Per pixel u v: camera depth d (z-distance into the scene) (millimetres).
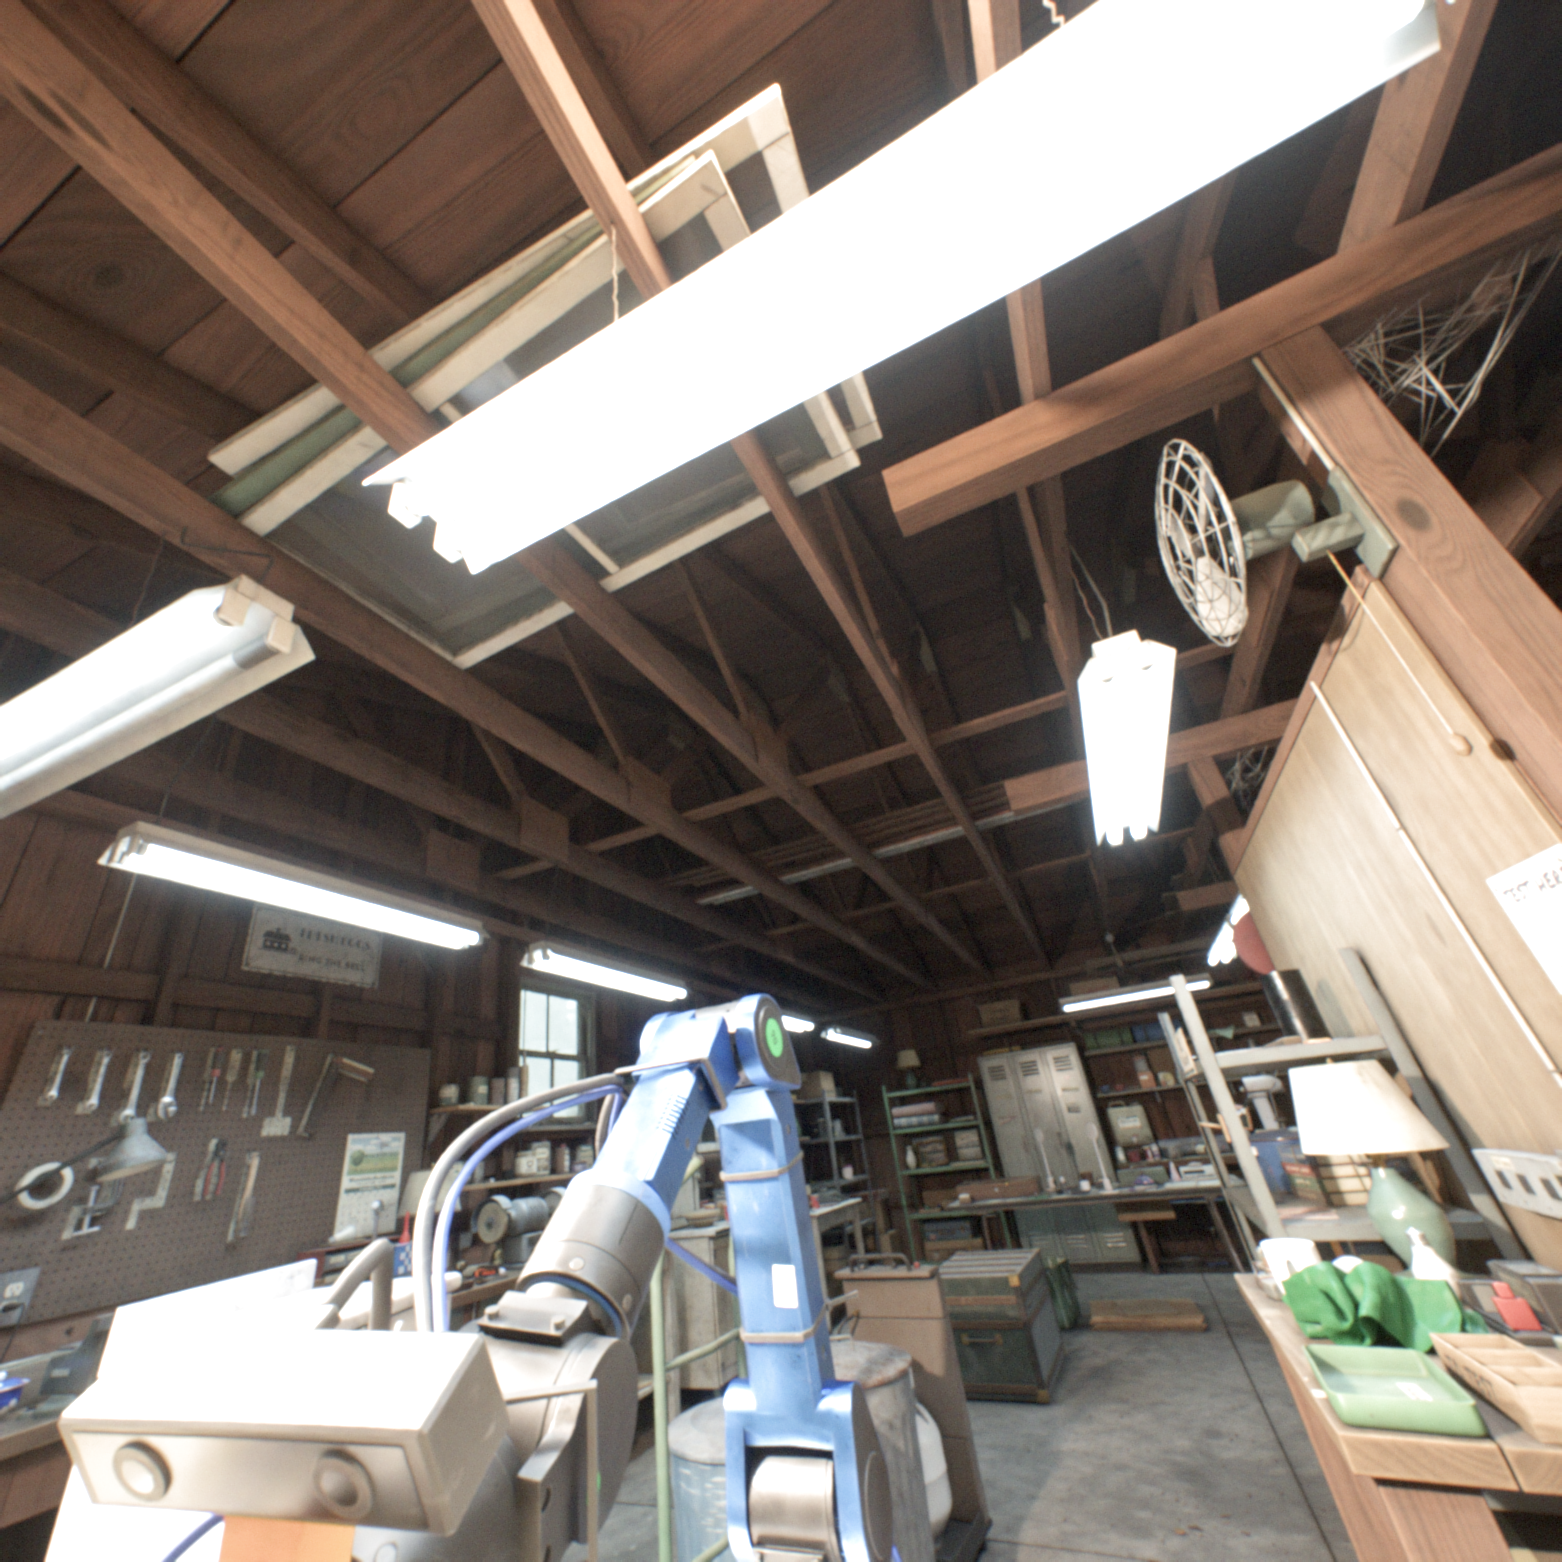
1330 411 1219
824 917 5003
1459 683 1068
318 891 2242
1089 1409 3304
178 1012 2622
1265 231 2179
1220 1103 1704
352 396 1351
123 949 2529
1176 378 1377
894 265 829
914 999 7904
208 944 2777
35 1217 2074
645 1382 3487
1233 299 2436
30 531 2101
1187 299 2176
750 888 4520
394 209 1486
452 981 3806
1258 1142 2118
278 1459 183
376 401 1394
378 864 3274
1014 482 1528
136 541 2093
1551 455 1921
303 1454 180
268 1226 2574
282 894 2212
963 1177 7038
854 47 1419
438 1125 3464
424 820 3566
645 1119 409
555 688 4377
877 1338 2687
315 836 2990
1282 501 1188
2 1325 1965
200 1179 2433
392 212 1490
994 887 6729
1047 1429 3142
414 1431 171
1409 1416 818
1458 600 1032
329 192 1430
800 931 7409
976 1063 7461
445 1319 292
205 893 2822
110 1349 1310
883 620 4664
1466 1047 1374
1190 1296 4997
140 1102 2348
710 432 962
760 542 3246
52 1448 1619
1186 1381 3526
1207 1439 2933
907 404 2531
